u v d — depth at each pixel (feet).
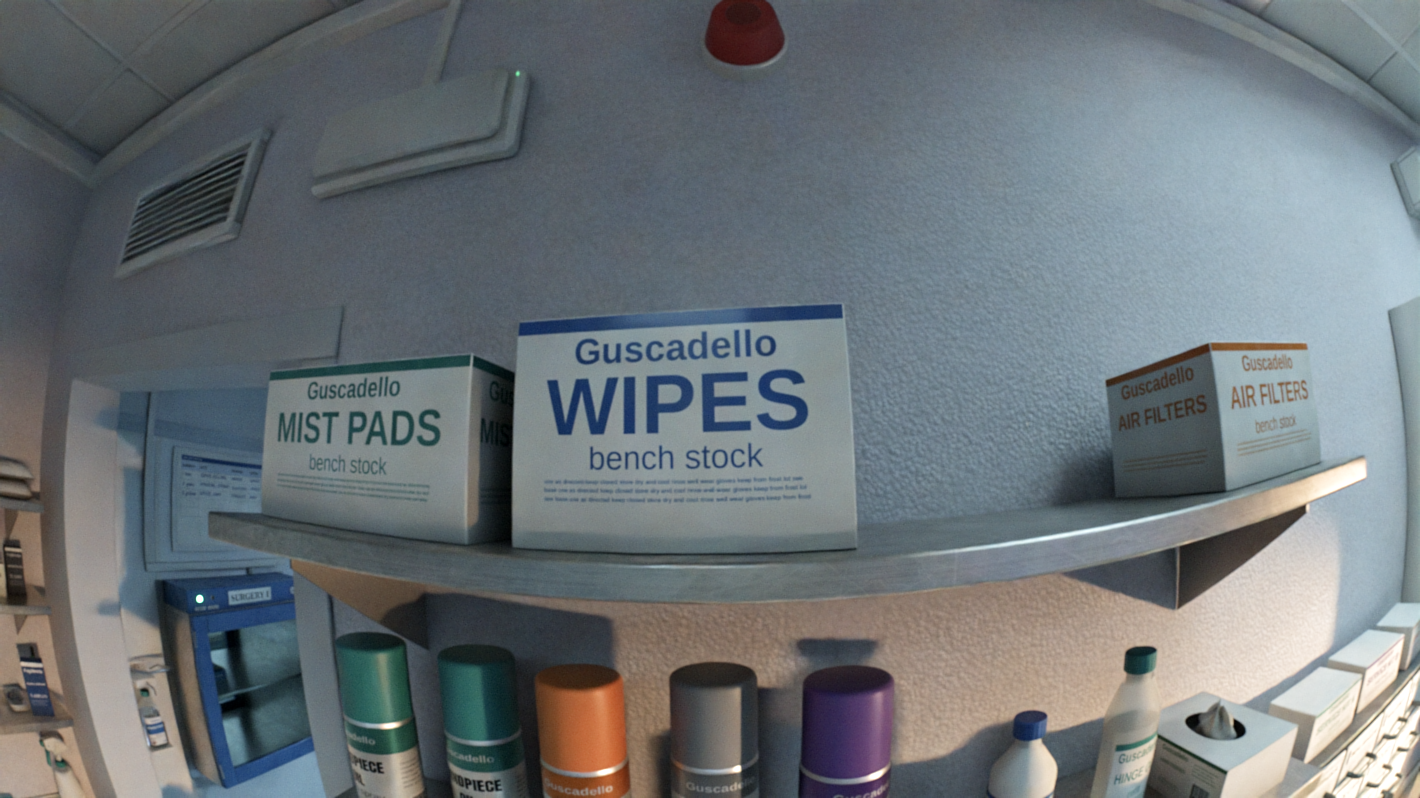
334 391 1.140
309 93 2.229
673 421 1.022
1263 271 1.513
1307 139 1.600
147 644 2.938
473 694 1.125
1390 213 1.413
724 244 1.759
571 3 2.102
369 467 1.078
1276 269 1.504
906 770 1.337
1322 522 1.239
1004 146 1.741
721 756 1.041
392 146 1.824
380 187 1.987
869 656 1.441
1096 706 1.290
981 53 1.842
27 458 1.944
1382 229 1.413
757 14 1.721
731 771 1.034
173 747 2.598
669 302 1.735
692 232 1.779
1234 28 1.729
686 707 1.086
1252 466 0.863
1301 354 0.919
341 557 0.925
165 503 3.629
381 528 1.043
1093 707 1.291
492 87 1.819
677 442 1.012
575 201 1.853
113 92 2.072
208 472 4.291
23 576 1.512
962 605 1.441
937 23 1.893
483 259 1.845
